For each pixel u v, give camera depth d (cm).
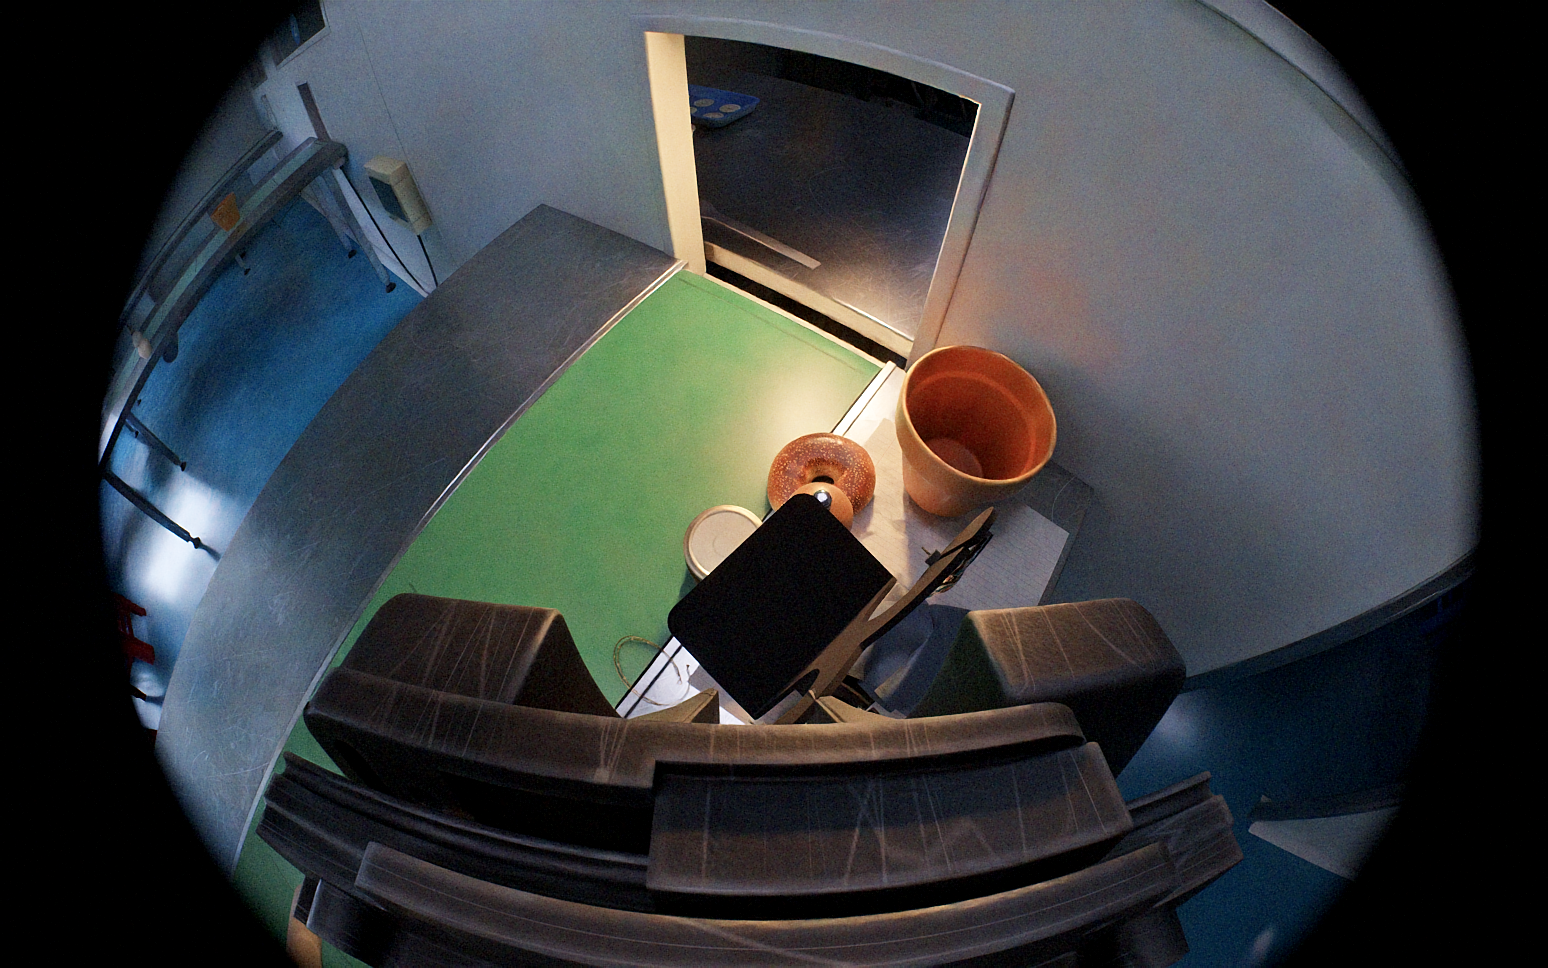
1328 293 21.2
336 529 49.6
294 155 120.0
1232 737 106.3
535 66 49.1
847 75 241.1
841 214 77.3
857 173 83.5
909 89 262.4
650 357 60.6
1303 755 99.0
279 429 144.8
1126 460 48.7
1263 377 30.6
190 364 167.6
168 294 86.5
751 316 63.7
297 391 153.2
